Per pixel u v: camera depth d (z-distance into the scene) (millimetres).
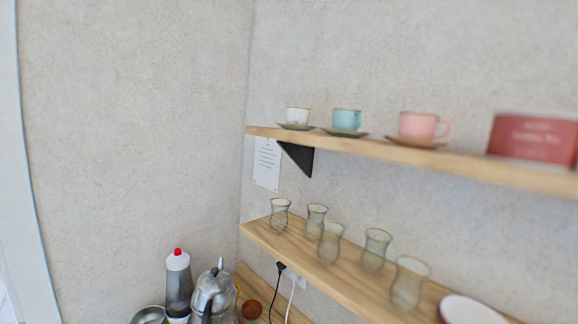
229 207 888
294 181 690
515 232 328
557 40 274
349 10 511
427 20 396
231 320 572
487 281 358
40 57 408
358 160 530
